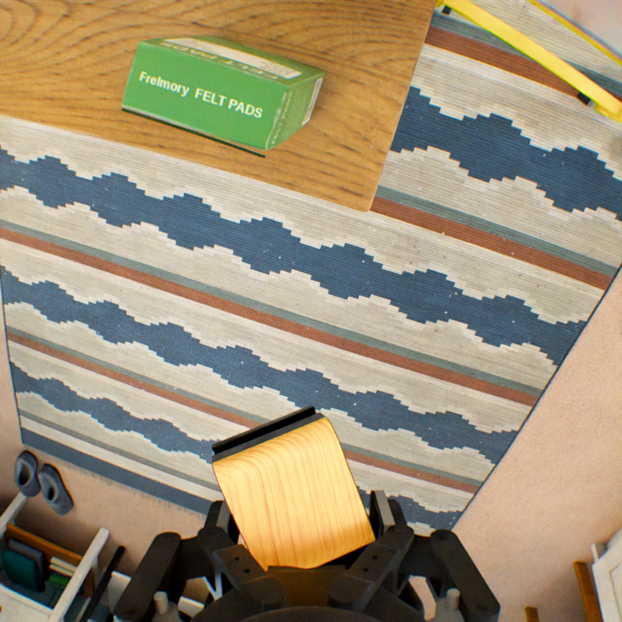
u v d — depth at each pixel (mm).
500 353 1200
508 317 1148
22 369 1540
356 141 299
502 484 1423
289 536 222
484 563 1629
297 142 305
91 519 1927
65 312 1381
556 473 1369
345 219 1103
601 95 703
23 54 300
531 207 1011
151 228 1197
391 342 1239
